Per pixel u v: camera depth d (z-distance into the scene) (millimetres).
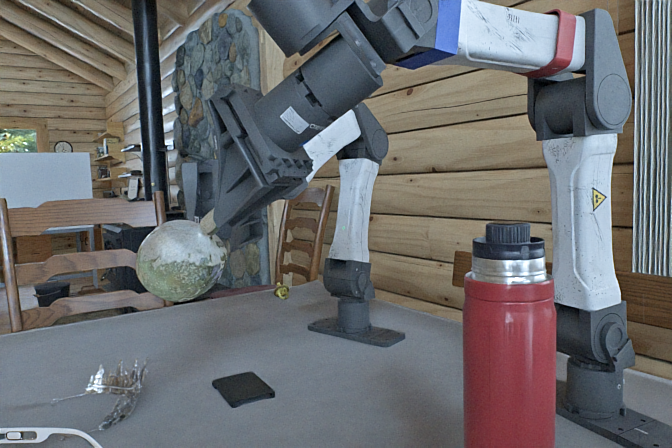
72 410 678
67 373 817
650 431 546
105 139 6774
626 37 1340
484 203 1772
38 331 1041
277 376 775
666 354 1317
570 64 510
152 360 866
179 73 4252
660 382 676
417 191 2051
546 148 572
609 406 575
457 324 984
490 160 1741
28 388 759
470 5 451
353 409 654
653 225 1193
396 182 2166
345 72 402
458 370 771
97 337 1012
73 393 736
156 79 3520
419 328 993
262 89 2919
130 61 5633
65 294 4002
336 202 2561
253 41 3116
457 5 438
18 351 938
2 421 651
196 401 695
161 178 3564
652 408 620
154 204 1564
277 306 1215
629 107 531
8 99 6981
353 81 405
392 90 2156
